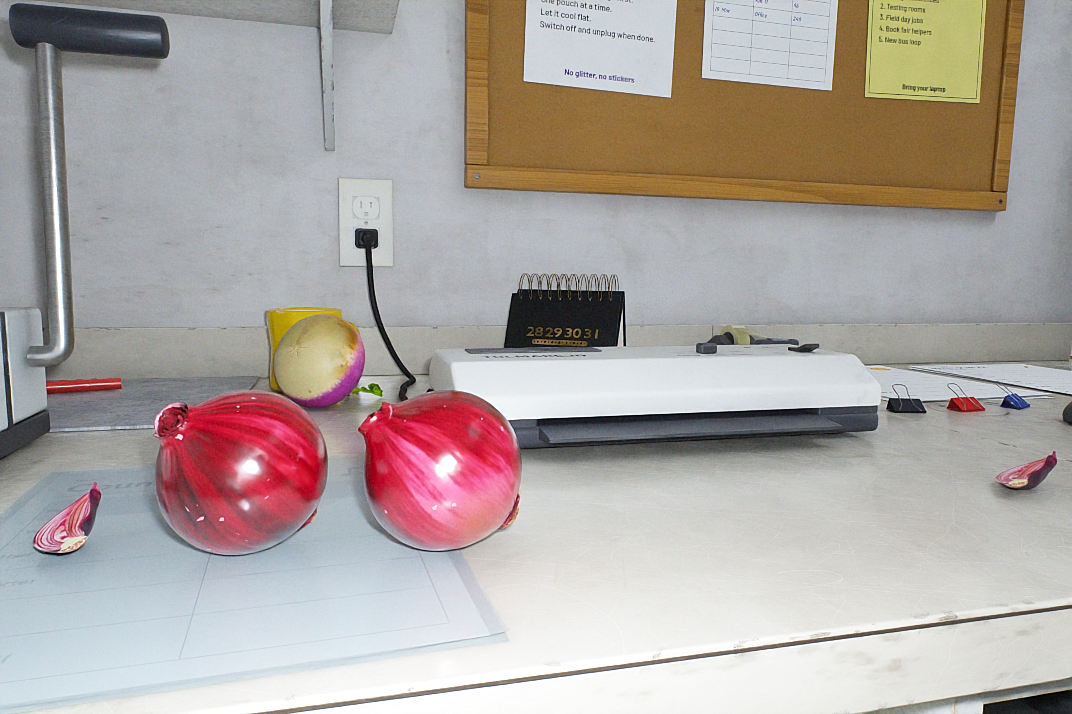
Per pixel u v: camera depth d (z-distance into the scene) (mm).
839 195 1110
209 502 308
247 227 919
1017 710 518
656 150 1033
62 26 520
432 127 962
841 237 1141
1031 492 469
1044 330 1237
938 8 1120
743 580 327
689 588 318
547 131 990
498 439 332
